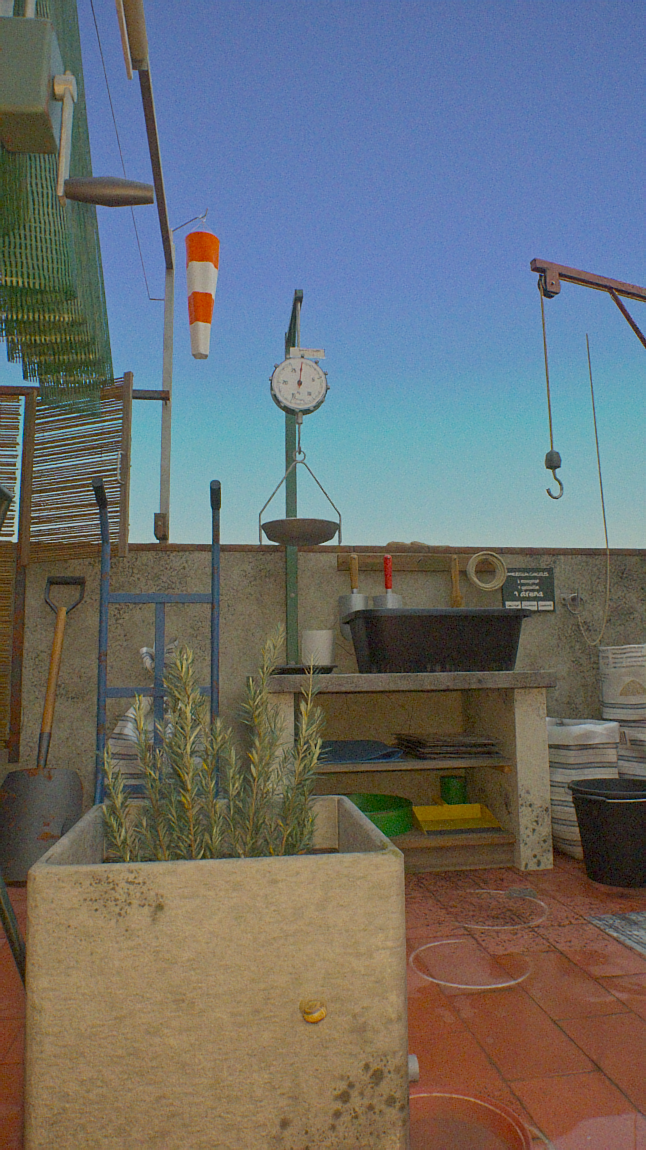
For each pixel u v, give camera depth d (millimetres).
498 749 2195
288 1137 647
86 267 979
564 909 1733
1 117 621
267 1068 653
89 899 652
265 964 665
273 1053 655
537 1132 878
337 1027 666
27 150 663
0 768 2394
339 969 674
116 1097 632
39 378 1063
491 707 2335
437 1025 1167
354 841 889
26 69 618
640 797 1888
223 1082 646
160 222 2476
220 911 667
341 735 2565
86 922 649
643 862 1888
